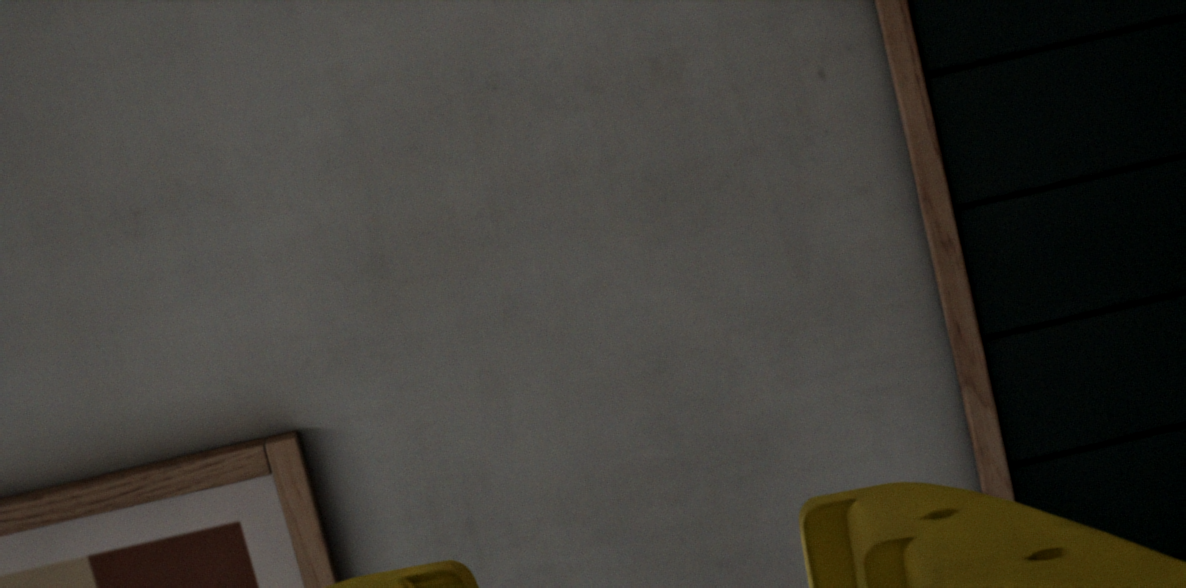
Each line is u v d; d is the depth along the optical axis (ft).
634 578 8.784
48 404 8.631
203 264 8.540
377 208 8.510
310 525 8.643
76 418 8.642
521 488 8.713
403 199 8.505
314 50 8.400
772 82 8.443
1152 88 8.420
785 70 8.435
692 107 8.456
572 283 8.571
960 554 0.448
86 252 8.526
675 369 8.636
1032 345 8.593
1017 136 8.447
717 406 8.664
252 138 8.456
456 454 8.686
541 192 8.507
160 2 8.359
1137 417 8.649
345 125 8.452
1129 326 8.584
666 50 8.416
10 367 8.602
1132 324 8.583
